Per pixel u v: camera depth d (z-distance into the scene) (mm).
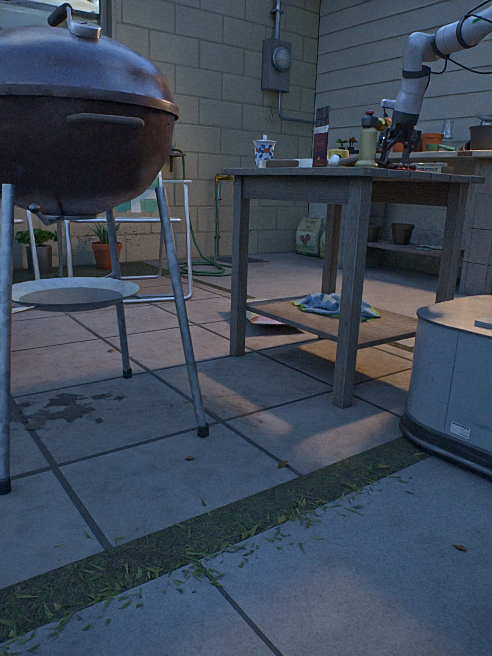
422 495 991
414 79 1399
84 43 883
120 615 690
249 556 814
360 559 813
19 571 763
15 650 627
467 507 955
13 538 835
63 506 926
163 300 2547
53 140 882
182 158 3750
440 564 804
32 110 857
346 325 1323
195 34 3665
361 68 3975
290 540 854
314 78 4365
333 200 1317
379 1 3751
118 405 1356
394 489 1010
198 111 3824
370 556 820
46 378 1521
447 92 3413
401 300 2761
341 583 761
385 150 1499
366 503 962
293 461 1106
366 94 3968
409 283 3278
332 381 1573
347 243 1284
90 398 1393
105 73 886
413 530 887
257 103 4100
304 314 1643
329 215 1898
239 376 1591
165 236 1093
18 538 835
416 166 1468
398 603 725
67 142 890
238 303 1721
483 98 3222
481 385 1033
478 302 1308
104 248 3359
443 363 1092
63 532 856
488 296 1389
